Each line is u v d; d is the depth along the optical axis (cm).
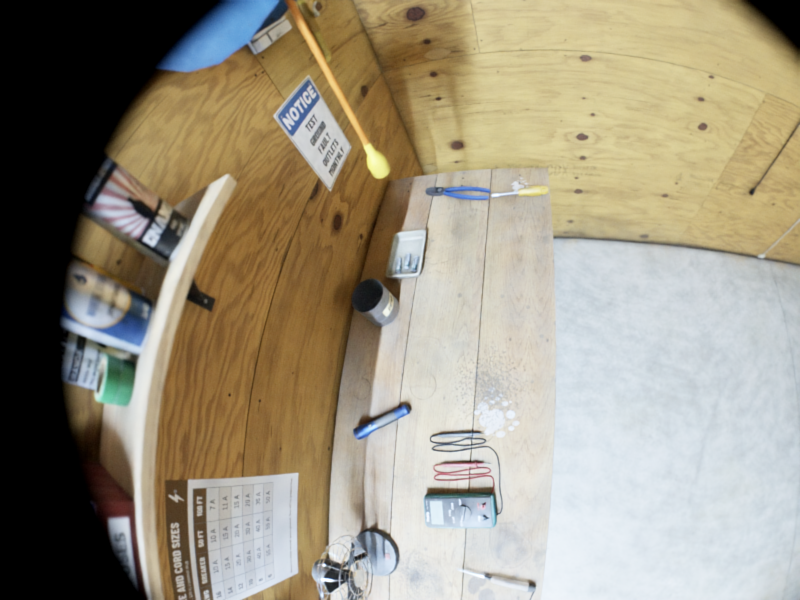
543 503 64.5
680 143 100.2
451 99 97.7
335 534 67.9
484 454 70.0
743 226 138.4
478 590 59.4
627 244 179.2
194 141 28.0
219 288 40.1
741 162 97.0
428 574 62.2
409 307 84.8
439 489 68.9
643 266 173.2
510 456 69.1
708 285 162.8
